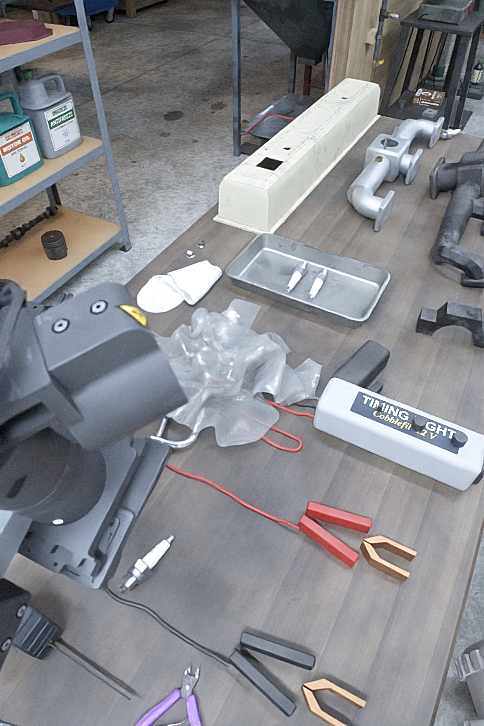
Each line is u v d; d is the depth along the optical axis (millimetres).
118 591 508
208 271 847
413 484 591
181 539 547
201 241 927
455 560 528
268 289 792
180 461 614
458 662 944
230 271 835
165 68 4040
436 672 455
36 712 434
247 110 3395
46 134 1711
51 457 227
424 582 513
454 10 2255
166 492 586
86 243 2100
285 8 2264
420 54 3378
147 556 518
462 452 558
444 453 558
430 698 441
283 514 566
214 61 4158
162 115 3344
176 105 3467
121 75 3933
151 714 426
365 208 949
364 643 474
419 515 564
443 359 729
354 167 1139
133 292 835
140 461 323
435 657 464
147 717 425
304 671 458
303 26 2356
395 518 562
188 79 3845
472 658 884
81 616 491
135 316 202
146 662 464
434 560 529
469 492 583
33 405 203
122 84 3784
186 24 5039
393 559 530
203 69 4012
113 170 1969
